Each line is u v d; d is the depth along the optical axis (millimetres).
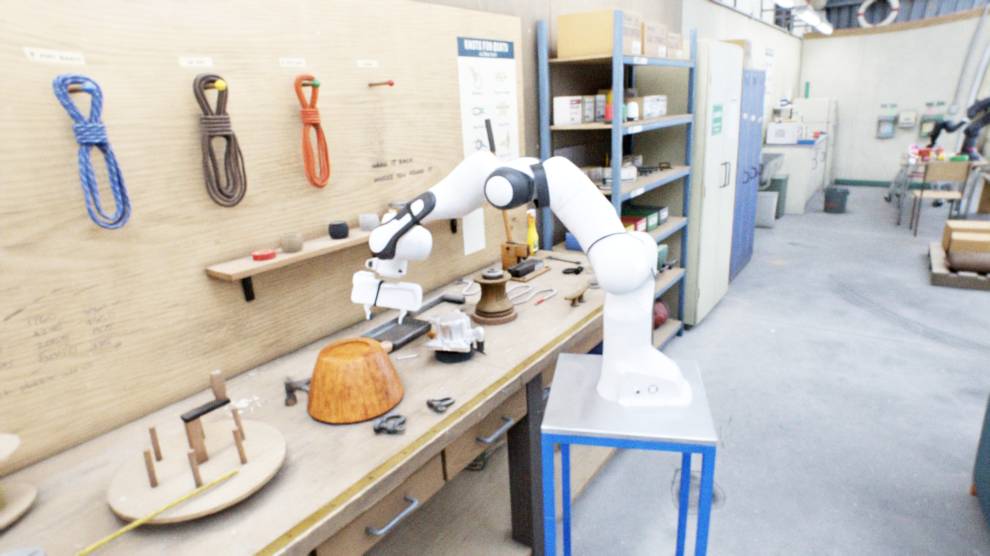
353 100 1892
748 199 5144
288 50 1671
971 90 8320
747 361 3543
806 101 8921
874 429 2757
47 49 1208
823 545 2072
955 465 2480
